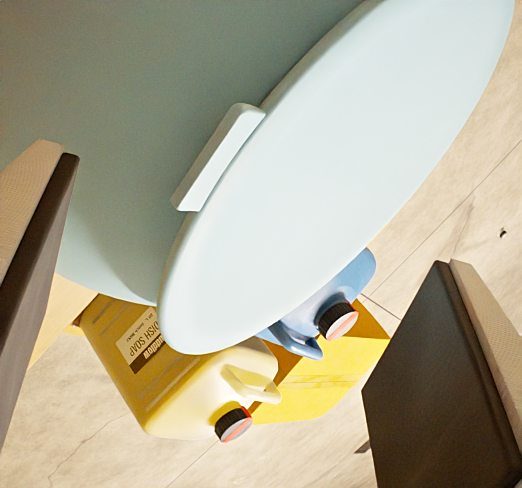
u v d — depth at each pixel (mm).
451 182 2383
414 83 137
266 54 101
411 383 79
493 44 145
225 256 125
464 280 79
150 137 105
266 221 131
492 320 73
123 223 115
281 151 111
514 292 3713
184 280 112
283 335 1300
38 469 2110
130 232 116
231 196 103
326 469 3903
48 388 1851
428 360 77
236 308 147
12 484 2085
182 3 98
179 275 110
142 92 101
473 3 122
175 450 2570
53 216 64
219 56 100
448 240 2696
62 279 226
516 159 2578
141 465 2498
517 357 68
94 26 99
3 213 60
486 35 140
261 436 2959
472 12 126
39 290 68
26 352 70
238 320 152
